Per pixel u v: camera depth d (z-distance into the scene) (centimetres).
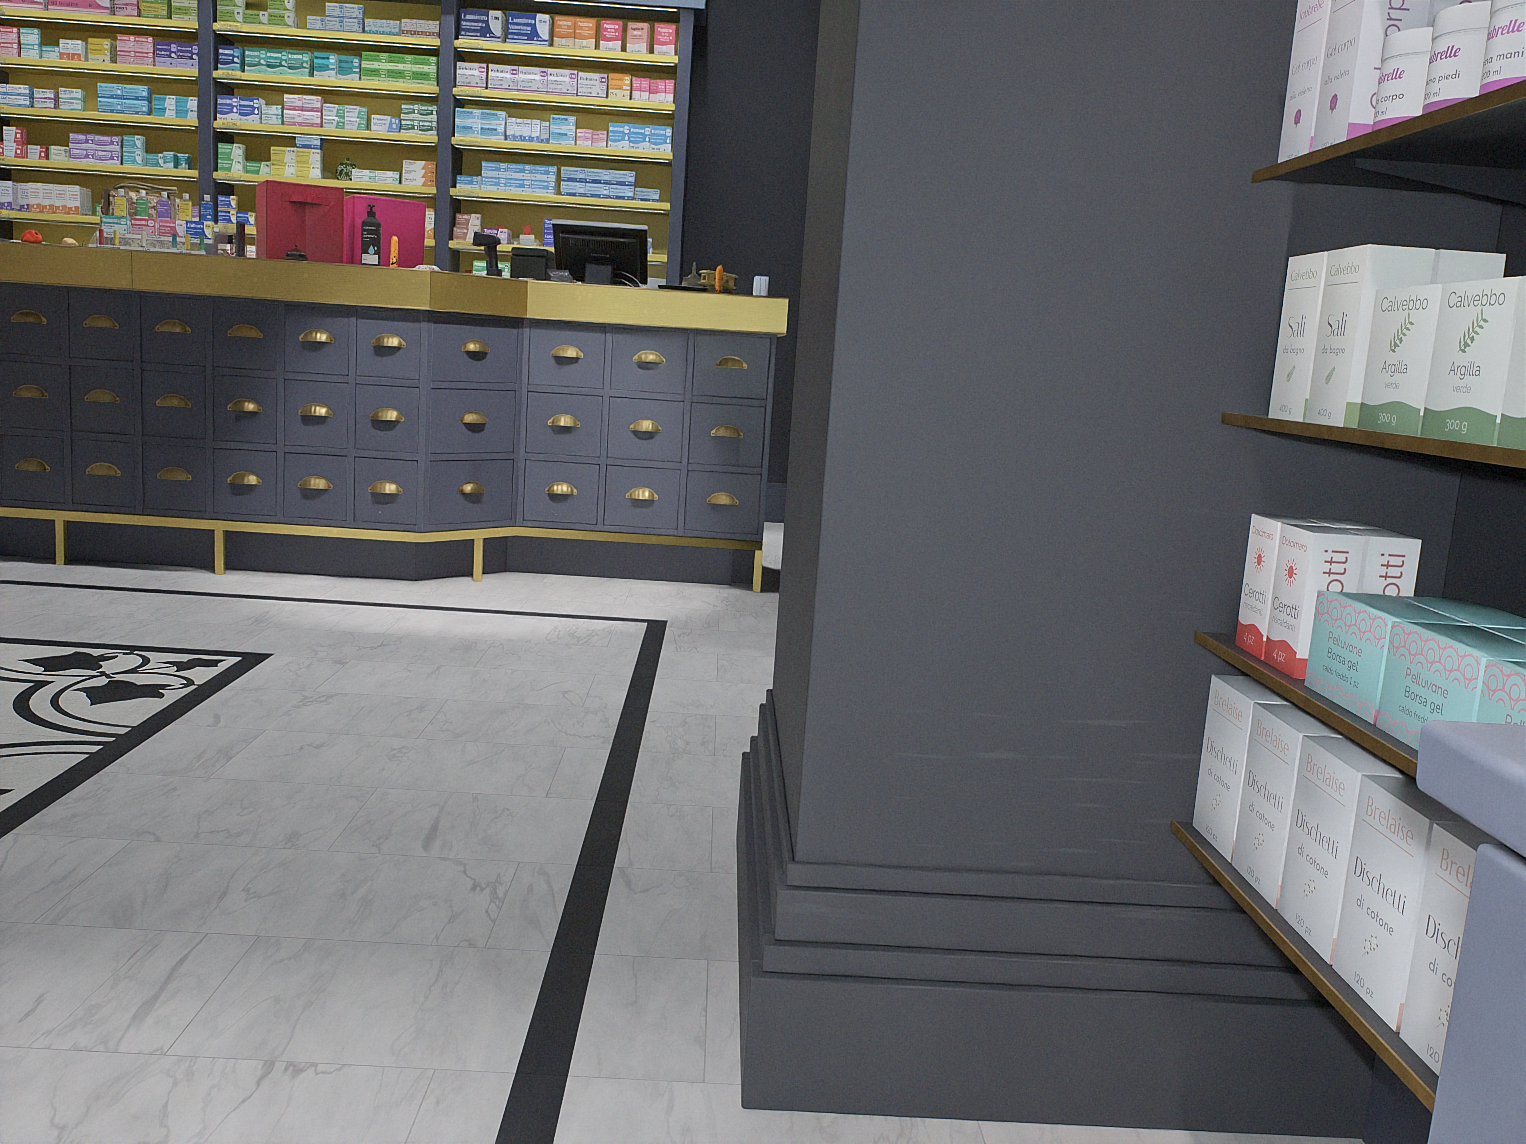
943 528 149.2
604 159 655.5
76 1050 159.1
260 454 451.3
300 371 446.8
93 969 178.9
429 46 626.6
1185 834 143.7
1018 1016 154.7
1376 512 149.8
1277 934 119.5
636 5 625.5
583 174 641.0
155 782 251.6
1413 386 105.6
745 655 389.4
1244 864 132.5
